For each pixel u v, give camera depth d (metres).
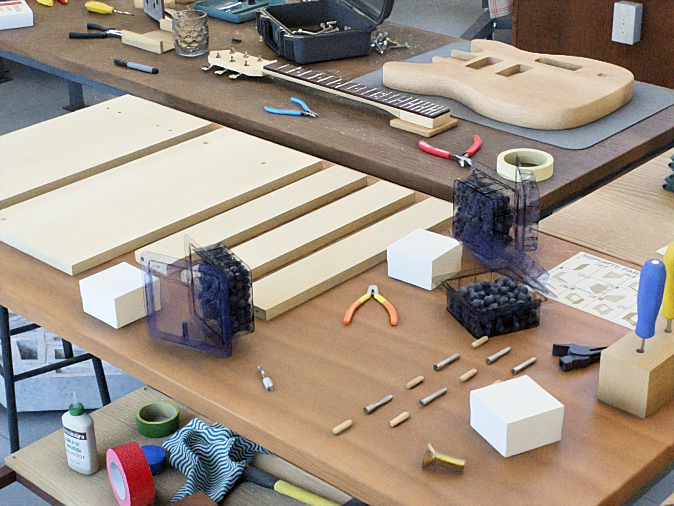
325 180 2.325
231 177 2.345
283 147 2.469
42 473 2.716
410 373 1.776
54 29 3.246
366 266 2.050
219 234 2.135
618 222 2.189
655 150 2.624
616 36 4.019
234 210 2.218
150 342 1.864
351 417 1.683
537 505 1.513
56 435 2.839
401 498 1.530
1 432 3.190
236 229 2.151
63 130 2.571
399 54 3.016
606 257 2.075
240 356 1.824
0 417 3.249
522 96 2.606
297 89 2.814
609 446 1.615
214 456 2.726
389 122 2.627
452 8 6.396
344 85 2.718
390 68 2.778
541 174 2.346
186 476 2.697
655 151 2.626
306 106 2.697
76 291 2.006
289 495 2.607
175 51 3.069
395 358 1.812
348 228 2.168
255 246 2.093
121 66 2.977
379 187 2.293
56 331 1.942
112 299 1.879
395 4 6.478
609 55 4.112
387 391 1.737
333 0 3.182
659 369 1.656
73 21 3.305
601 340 1.845
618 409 1.688
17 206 2.250
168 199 2.264
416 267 1.986
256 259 2.052
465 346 1.837
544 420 1.599
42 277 2.050
